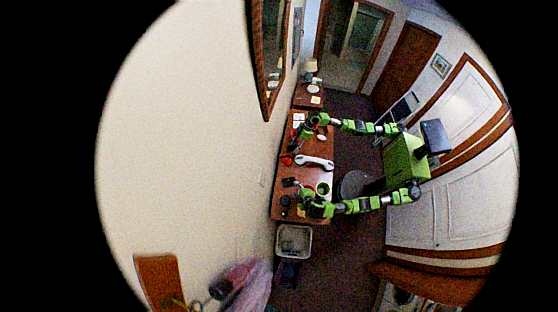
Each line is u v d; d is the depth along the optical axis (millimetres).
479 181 365
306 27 1295
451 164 696
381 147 2040
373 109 2449
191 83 127
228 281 177
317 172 959
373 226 1620
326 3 849
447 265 441
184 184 161
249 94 358
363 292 1239
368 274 1356
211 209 246
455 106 574
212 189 251
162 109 89
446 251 531
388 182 799
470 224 376
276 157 995
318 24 1216
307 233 1492
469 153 479
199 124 181
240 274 223
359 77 2923
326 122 709
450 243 526
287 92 991
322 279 1323
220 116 243
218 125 243
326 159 1002
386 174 834
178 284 77
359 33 2662
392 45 1255
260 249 702
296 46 802
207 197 232
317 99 1260
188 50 82
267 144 691
